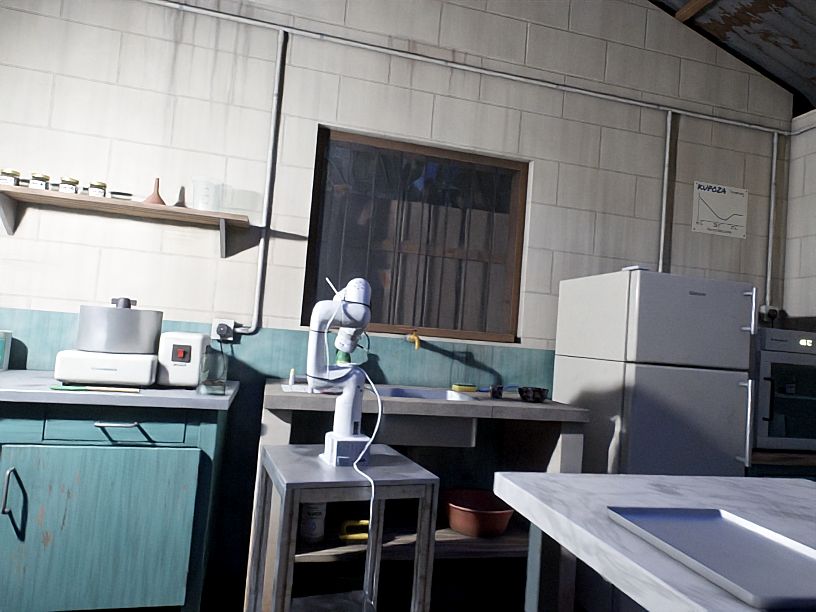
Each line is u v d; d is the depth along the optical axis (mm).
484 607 2261
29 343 2154
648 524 735
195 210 2134
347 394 1614
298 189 2434
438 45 2621
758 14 2814
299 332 2413
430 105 2601
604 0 2858
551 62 2770
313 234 2494
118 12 2275
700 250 2958
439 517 2376
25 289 2158
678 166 2940
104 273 2229
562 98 2779
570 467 2111
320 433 2422
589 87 2820
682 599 529
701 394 2156
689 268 2937
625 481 978
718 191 2998
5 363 2042
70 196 2028
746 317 2222
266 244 2392
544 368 2704
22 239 2161
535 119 2737
